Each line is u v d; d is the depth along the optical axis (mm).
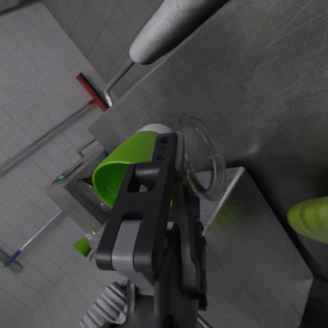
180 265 121
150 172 117
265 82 264
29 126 1595
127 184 112
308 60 223
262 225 365
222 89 305
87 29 1657
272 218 384
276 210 405
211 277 289
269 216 379
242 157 368
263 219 368
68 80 1794
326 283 465
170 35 374
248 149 349
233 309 304
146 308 98
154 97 397
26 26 1659
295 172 325
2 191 1457
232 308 303
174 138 152
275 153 324
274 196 384
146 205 98
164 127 237
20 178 1524
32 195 1553
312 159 295
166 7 338
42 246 1548
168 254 113
